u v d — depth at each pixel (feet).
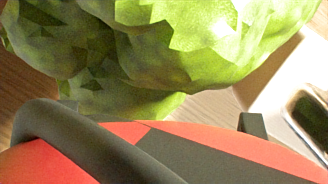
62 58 0.773
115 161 0.260
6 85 1.167
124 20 0.682
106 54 0.788
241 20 0.721
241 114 0.490
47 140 0.327
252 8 0.725
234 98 1.225
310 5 0.829
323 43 1.101
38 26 0.758
